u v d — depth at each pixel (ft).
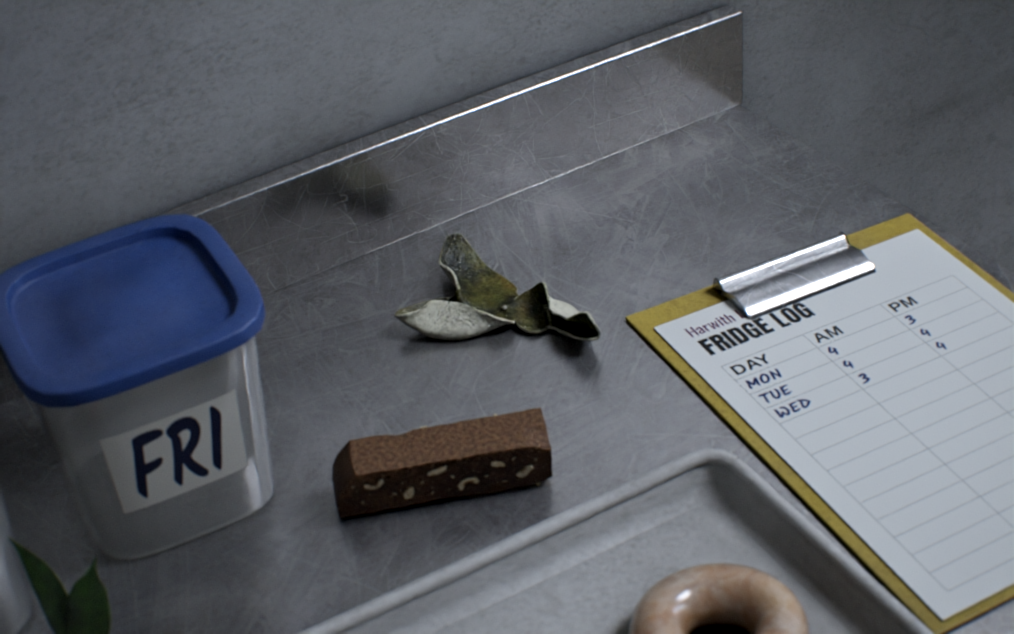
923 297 3.363
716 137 3.975
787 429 3.059
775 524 2.815
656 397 3.187
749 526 2.856
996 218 5.085
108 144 3.239
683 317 3.367
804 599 2.709
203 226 2.986
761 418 3.090
